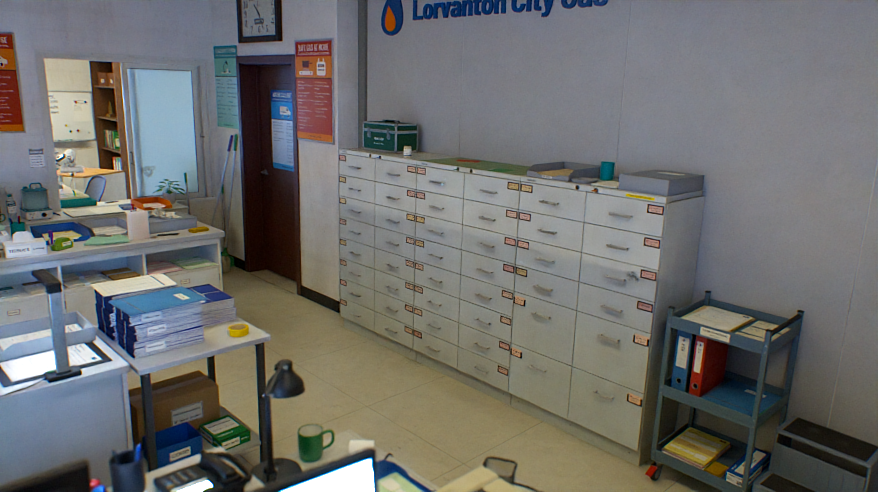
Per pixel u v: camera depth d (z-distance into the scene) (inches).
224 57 243.33
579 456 132.84
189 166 253.78
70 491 48.69
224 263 249.54
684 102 127.79
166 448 108.73
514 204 141.87
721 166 124.37
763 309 122.56
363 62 196.53
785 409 120.42
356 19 195.38
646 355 123.65
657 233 118.37
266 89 238.79
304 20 202.72
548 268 137.64
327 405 150.61
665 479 125.87
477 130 168.39
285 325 199.54
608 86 139.28
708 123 124.98
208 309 117.46
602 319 129.67
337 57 193.30
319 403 151.44
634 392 126.75
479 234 150.82
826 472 109.24
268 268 257.44
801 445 121.16
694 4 123.66
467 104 169.61
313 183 212.39
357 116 202.41
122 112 326.07
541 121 153.30
